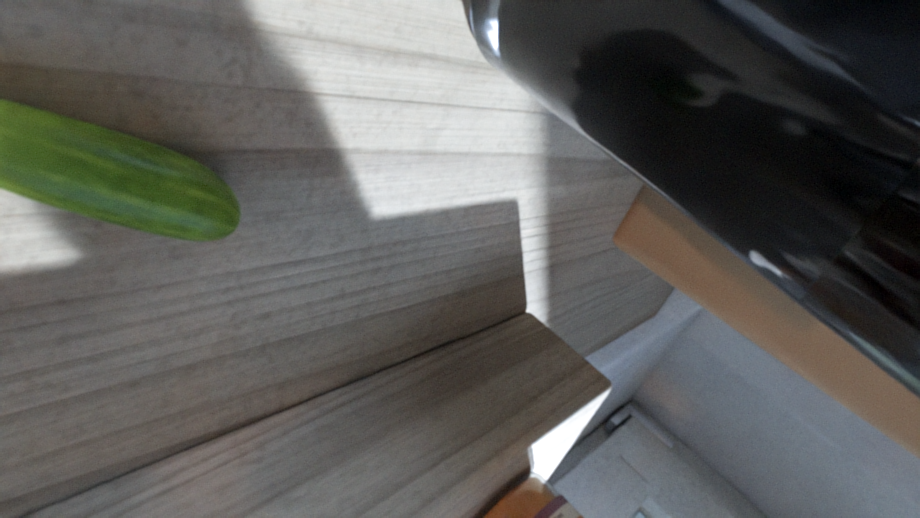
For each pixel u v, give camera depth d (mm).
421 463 220
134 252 132
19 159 90
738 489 724
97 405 153
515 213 255
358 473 206
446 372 269
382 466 212
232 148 134
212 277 154
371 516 194
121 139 104
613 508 602
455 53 166
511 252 278
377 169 174
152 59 109
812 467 658
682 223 338
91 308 134
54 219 115
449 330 283
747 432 703
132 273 136
